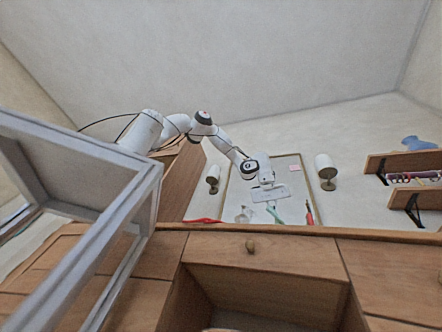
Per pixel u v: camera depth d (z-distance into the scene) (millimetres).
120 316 578
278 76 2145
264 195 945
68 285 267
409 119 1640
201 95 2459
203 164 1902
